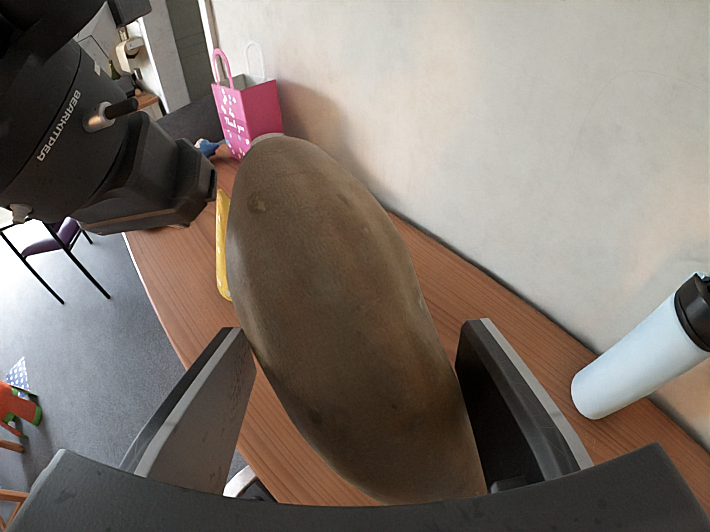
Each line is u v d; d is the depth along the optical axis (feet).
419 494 0.240
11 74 0.164
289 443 0.983
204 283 1.455
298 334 0.237
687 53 0.380
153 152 0.478
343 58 1.394
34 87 0.199
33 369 3.694
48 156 0.266
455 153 1.283
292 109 1.999
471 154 1.223
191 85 6.194
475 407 0.240
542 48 0.730
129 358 4.010
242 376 0.287
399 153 1.541
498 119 1.029
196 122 4.537
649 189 0.701
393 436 0.226
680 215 0.640
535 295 1.359
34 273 3.890
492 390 0.206
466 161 1.264
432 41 1.009
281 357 0.240
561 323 1.305
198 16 5.136
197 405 0.197
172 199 0.558
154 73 4.024
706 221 0.563
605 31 0.538
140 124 0.446
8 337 4.060
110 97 0.339
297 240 0.234
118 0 0.346
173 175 0.555
